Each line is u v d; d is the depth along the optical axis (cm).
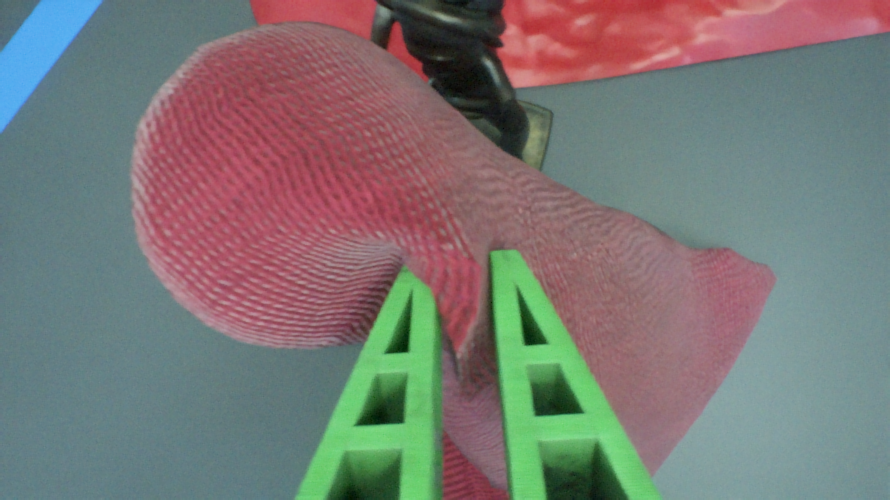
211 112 10.2
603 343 14.9
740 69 25.0
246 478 25.3
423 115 11.4
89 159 26.9
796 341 24.0
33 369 26.4
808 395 23.8
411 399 8.5
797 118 24.6
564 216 14.7
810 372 23.8
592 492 8.3
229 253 10.2
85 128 27.1
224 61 10.6
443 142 11.2
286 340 11.7
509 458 7.7
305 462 25.1
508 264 10.8
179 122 10.3
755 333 24.1
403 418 9.4
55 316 26.5
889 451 23.4
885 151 24.3
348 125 10.3
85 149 27.0
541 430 8.0
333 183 9.7
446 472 23.9
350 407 8.5
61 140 27.1
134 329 26.2
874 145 24.3
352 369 25.3
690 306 20.0
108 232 26.6
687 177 24.8
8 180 27.2
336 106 10.5
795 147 24.6
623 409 16.3
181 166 10.2
